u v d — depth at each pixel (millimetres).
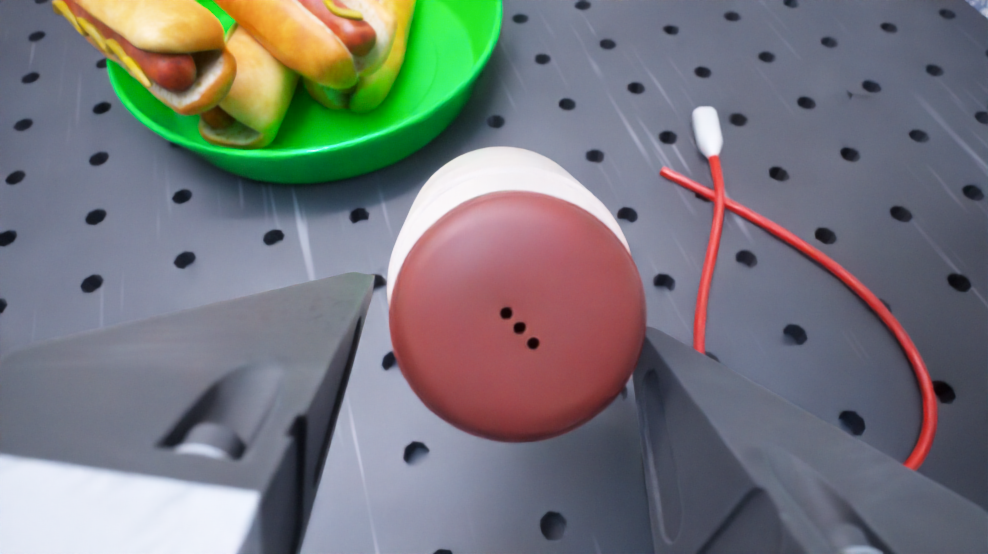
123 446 52
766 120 401
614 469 282
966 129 393
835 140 390
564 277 83
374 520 272
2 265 350
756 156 384
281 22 322
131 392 60
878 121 398
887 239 348
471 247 83
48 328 327
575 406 87
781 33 448
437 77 426
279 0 321
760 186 371
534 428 87
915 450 280
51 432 52
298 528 77
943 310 323
